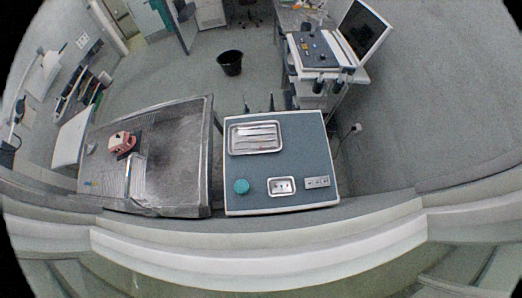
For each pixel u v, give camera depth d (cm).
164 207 48.0
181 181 72.5
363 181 118.8
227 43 214.2
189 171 74.2
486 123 18.3
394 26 51.8
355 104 119.4
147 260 18.3
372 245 19.6
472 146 26.6
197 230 28.2
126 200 32.0
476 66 16.1
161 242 24.3
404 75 59.5
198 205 57.6
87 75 132.5
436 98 42.6
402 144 71.7
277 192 59.6
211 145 77.4
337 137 161.6
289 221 37.4
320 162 63.2
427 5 23.9
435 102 43.7
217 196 120.7
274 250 23.0
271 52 203.6
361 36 64.8
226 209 58.0
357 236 22.6
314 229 25.8
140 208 37.3
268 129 67.5
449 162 39.5
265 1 215.7
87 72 127.2
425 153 54.6
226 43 214.3
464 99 27.2
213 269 18.8
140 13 154.2
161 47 227.4
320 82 75.5
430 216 19.4
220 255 20.8
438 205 20.9
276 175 61.7
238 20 228.0
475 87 20.0
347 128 140.3
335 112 161.4
